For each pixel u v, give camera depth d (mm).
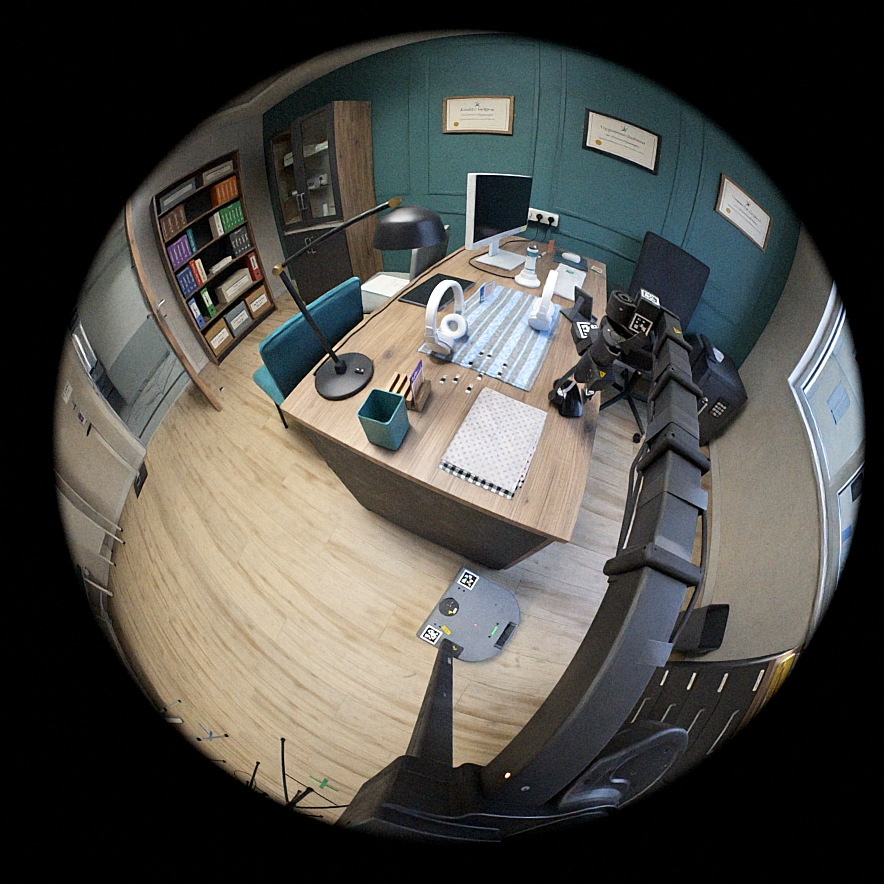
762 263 506
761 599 429
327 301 785
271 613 912
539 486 532
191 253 971
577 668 113
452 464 550
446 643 740
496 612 880
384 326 796
